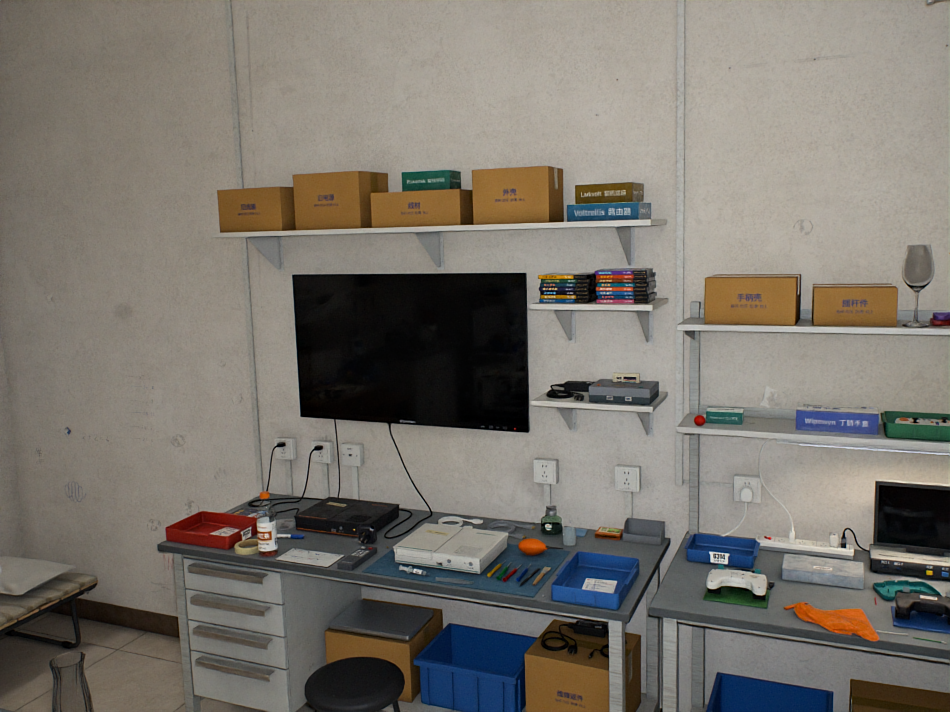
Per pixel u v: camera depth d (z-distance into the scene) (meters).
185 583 3.100
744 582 2.412
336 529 3.094
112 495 4.020
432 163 3.153
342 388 3.339
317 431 3.518
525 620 3.268
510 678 2.867
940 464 2.636
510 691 2.888
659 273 2.888
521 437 3.168
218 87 3.471
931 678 2.733
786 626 2.246
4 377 4.178
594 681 2.762
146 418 3.871
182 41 3.508
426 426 3.317
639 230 2.893
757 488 2.826
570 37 2.893
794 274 2.645
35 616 3.611
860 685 2.662
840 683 2.845
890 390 2.662
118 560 4.065
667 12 2.761
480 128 3.062
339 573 2.776
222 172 3.521
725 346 2.837
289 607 2.980
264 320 3.544
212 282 3.620
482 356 3.088
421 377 3.197
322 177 3.069
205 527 3.217
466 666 3.260
